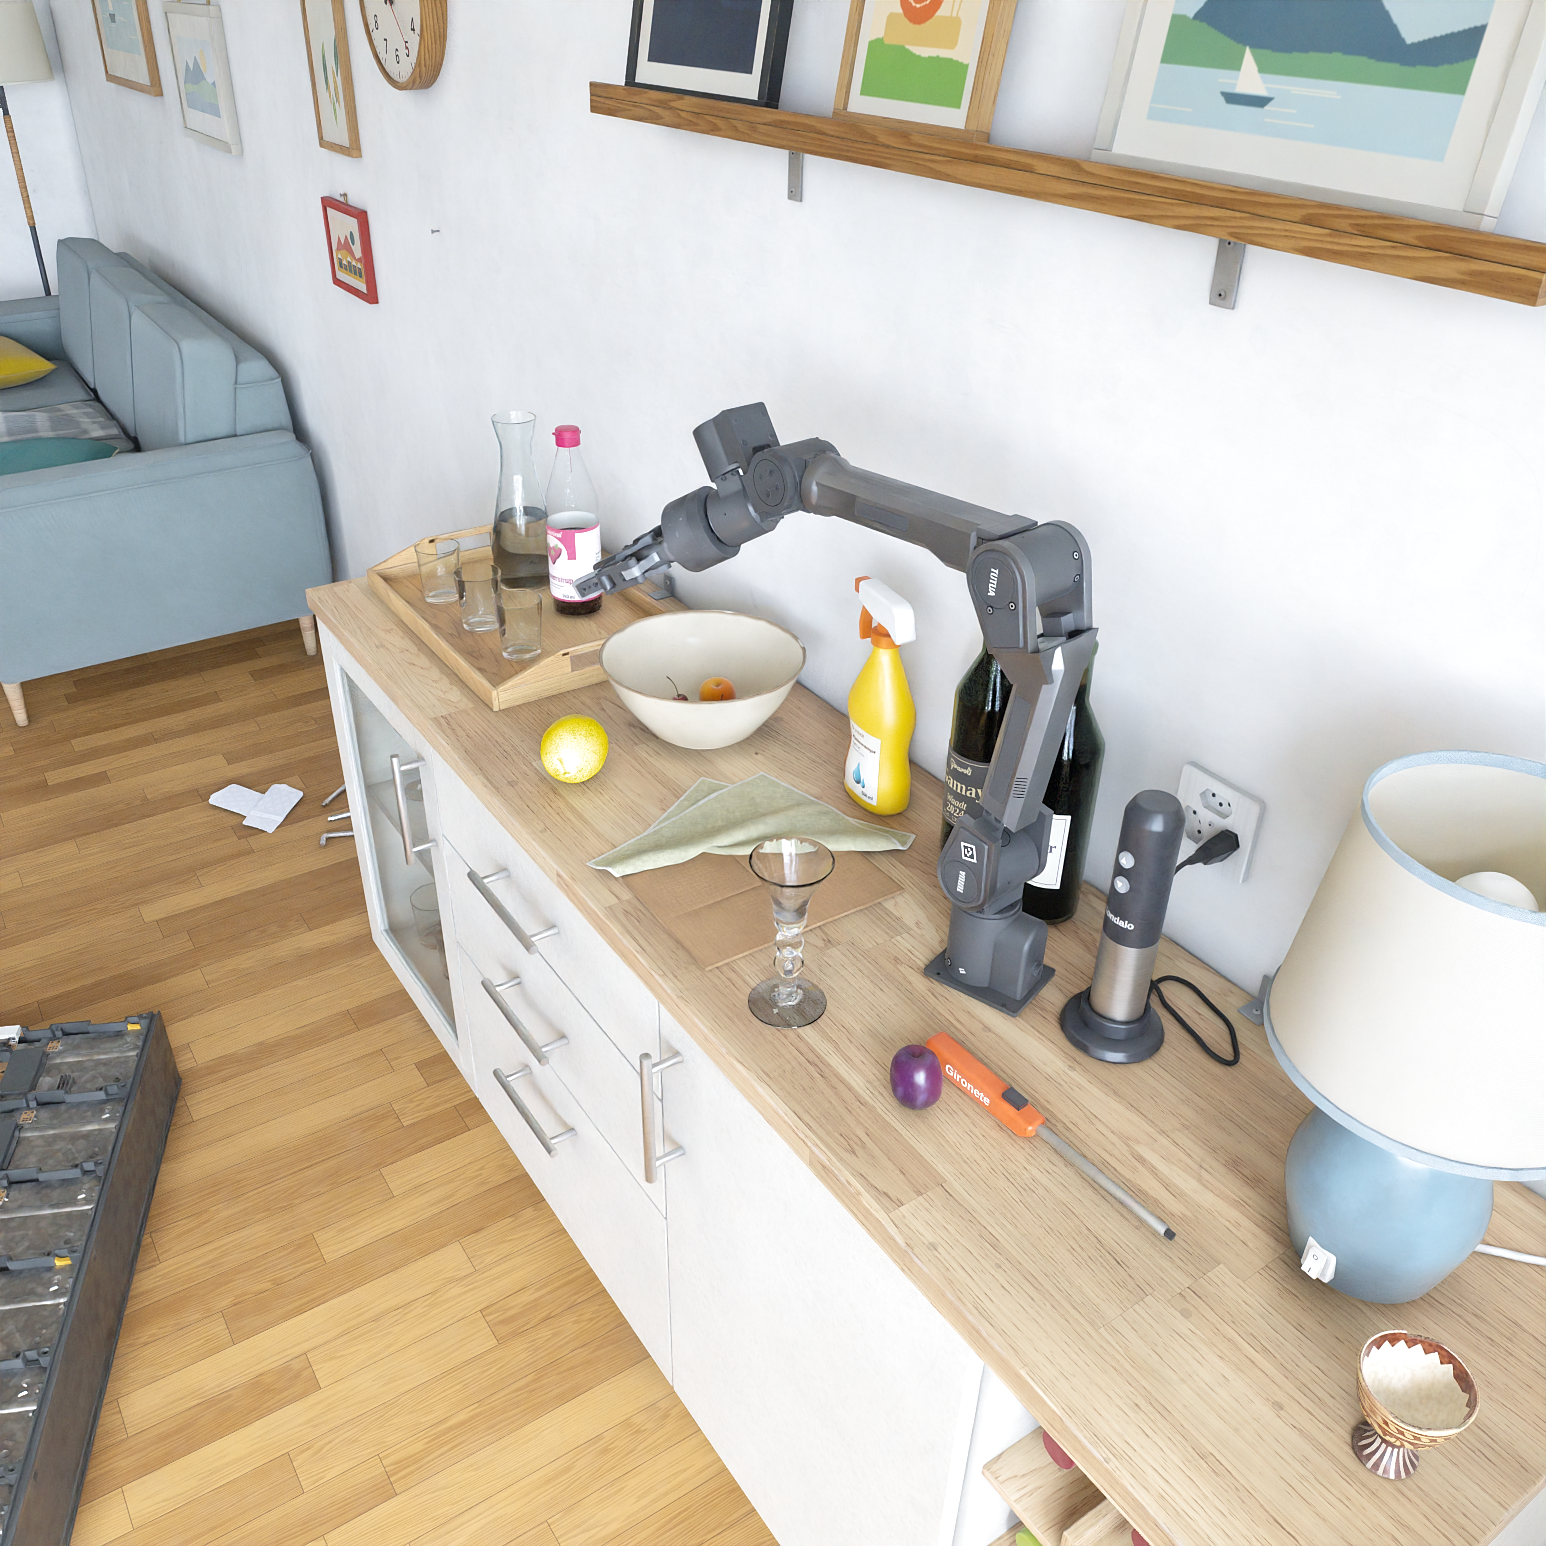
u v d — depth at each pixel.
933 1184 1.044
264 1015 2.385
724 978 1.250
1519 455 0.898
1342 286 0.971
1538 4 0.772
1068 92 1.126
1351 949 0.809
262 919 2.621
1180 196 0.949
